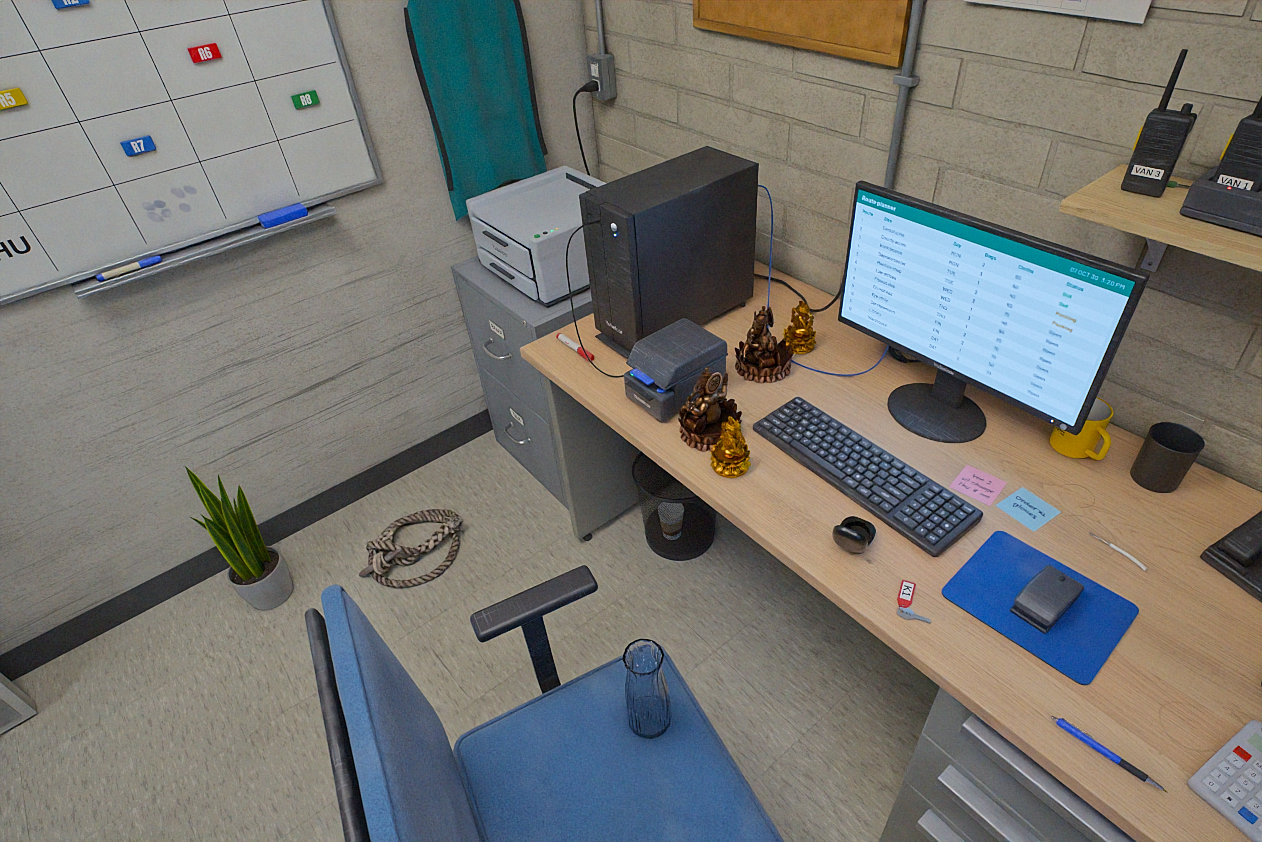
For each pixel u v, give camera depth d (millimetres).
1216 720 976
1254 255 962
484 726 1339
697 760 1258
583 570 1324
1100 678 1031
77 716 1905
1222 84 1065
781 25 1597
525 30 1998
